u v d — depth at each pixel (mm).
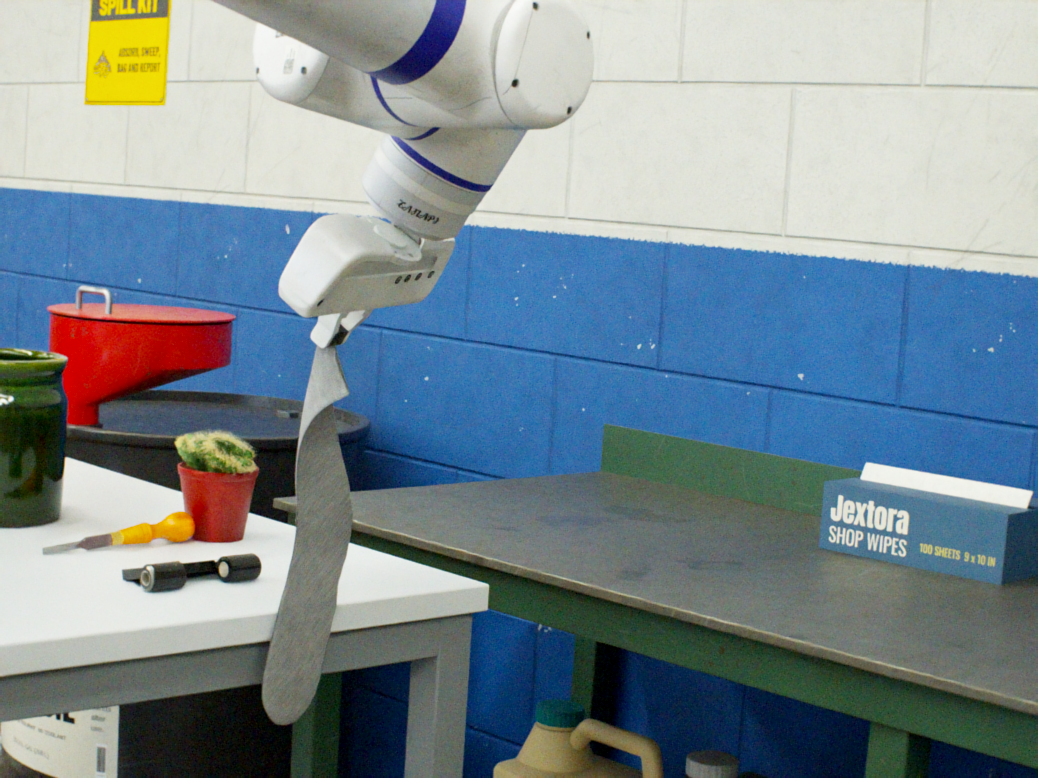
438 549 2076
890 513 2134
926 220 2305
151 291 3560
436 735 1778
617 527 2252
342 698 2894
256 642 1606
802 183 2443
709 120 2554
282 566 1805
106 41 3660
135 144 3592
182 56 3471
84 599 1606
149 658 1542
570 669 2771
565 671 2779
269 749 2748
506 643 2870
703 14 2557
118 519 1985
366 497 2346
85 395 2725
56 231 3816
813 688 1737
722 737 2562
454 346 2939
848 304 2394
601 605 1932
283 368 3261
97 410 2758
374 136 3069
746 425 2521
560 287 2768
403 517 2223
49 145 3832
